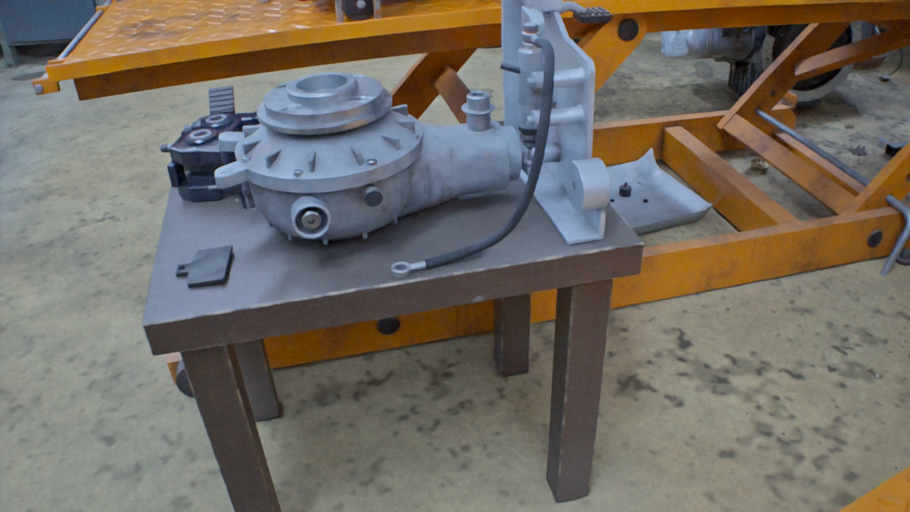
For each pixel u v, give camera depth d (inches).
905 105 85.48
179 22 43.09
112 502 39.49
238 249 29.99
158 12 46.21
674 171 71.19
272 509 33.80
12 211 70.73
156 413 45.58
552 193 32.39
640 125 70.34
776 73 69.17
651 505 38.16
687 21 44.45
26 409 46.07
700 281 53.05
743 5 41.64
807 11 45.85
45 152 83.40
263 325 27.12
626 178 69.10
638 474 40.02
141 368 49.37
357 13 39.70
